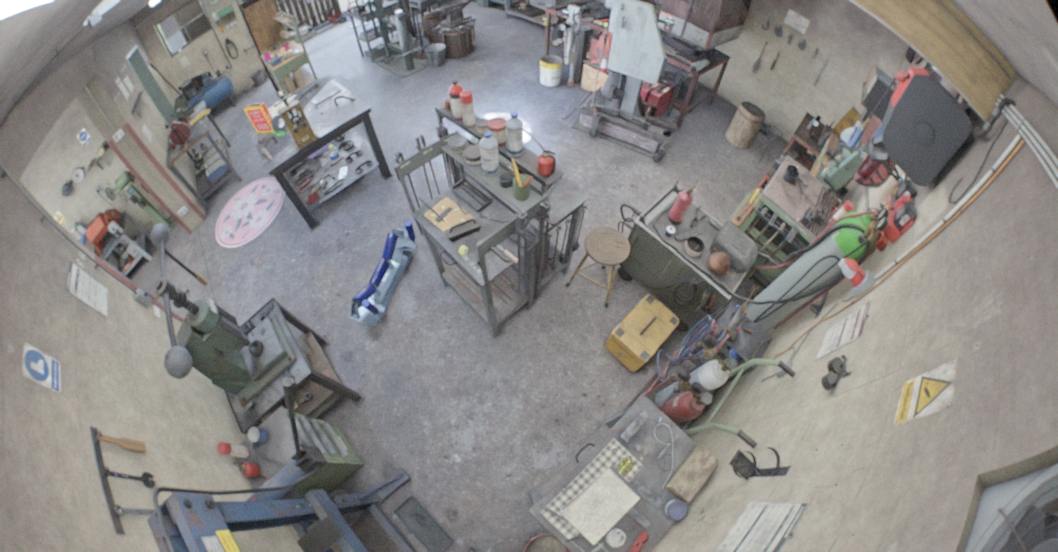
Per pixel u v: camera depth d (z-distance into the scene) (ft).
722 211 10.096
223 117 13.861
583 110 11.067
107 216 6.968
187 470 3.139
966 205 1.652
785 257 6.606
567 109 12.387
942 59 1.466
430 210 6.368
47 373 1.316
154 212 9.109
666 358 7.898
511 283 8.076
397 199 10.201
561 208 6.360
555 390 7.586
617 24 7.846
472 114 5.637
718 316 6.480
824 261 4.269
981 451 0.635
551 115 12.174
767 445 3.561
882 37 5.857
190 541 1.517
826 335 4.035
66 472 1.040
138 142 6.231
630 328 7.335
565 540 3.856
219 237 9.705
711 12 7.541
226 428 4.837
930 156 2.303
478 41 15.590
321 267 9.076
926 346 1.742
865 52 6.864
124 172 7.112
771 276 7.393
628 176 10.674
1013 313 0.722
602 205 10.066
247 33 12.728
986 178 1.289
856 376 2.689
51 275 1.811
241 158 11.774
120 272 8.235
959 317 1.405
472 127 5.826
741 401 5.538
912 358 1.879
